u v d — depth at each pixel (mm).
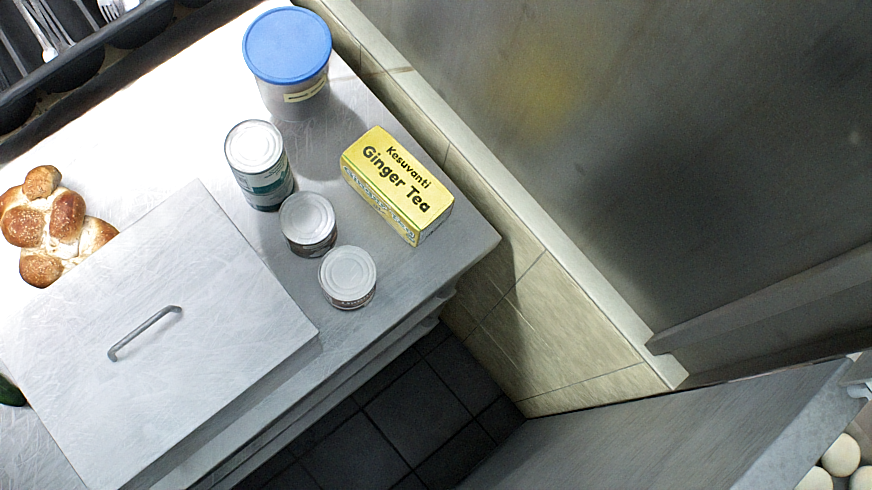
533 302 1170
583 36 660
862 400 556
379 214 1017
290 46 932
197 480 900
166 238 813
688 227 722
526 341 1352
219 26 1089
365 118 1062
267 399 936
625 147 725
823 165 511
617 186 788
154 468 794
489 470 1529
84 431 744
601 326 995
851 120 462
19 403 885
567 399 1380
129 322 783
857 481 956
